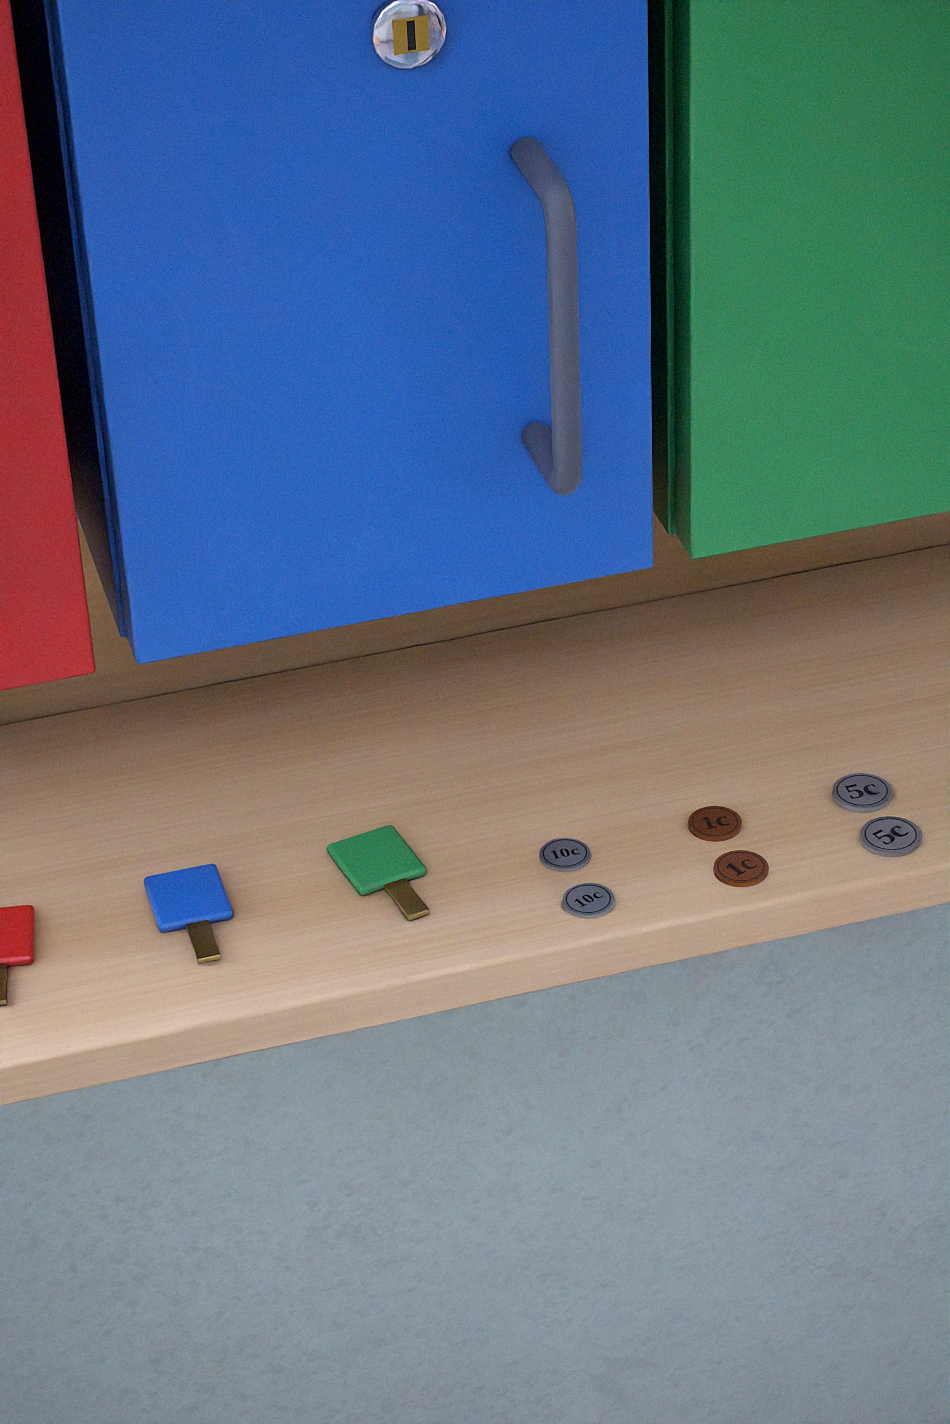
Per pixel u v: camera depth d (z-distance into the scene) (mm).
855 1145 1501
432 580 1084
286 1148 1407
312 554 1066
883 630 1252
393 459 1054
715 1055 1446
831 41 1014
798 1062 1462
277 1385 1484
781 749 1192
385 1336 1486
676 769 1185
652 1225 1494
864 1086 1482
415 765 1193
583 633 1259
